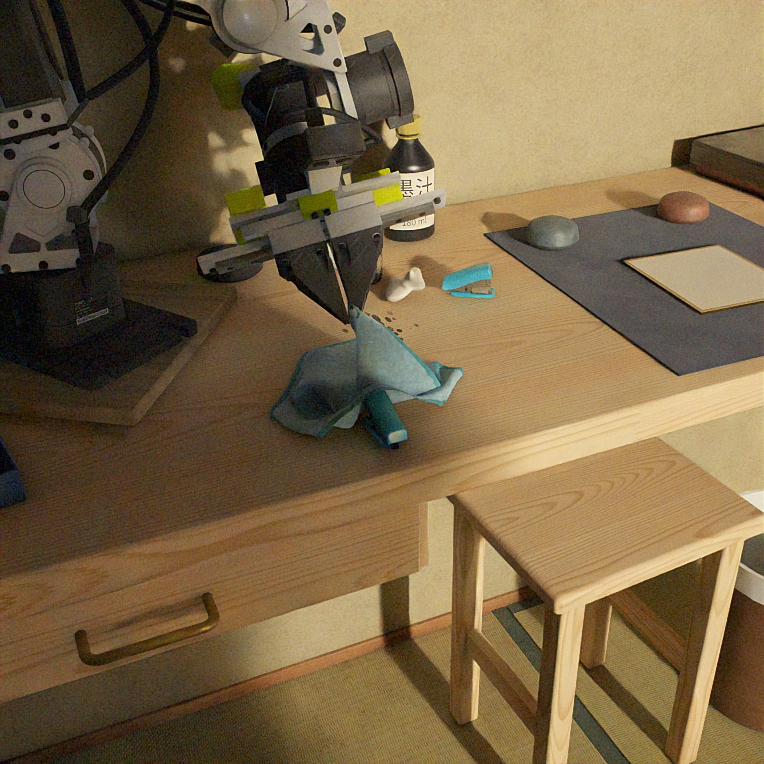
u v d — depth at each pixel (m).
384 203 0.741
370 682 1.423
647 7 1.152
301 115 0.746
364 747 1.320
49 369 0.771
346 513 0.667
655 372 0.786
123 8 0.917
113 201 0.999
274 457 0.690
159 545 0.615
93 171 0.749
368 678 1.430
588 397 0.754
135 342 0.803
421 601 1.480
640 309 0.887
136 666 1.306
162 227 1.033
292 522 0.651
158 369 0.781
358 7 1.009
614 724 1.344
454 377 0.770
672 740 1.273
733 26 1.216
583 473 1.149
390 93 0.761
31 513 0.639
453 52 1.077
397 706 1.382
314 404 0.743
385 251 1.035
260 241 0.734
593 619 1.383
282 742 1.331
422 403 0.752
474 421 0.727
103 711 1.320
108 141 0.969
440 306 0.909
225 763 1.303
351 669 1.446
